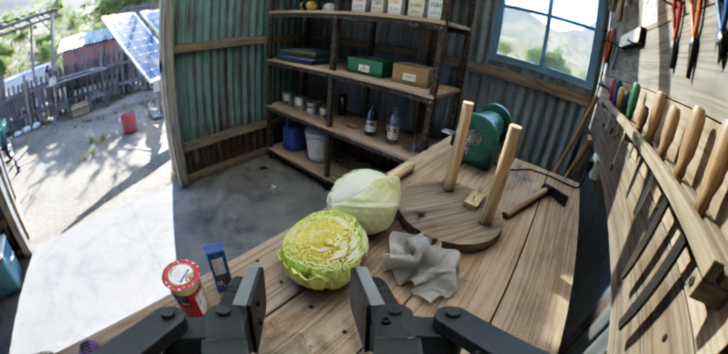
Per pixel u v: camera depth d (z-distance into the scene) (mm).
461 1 1868
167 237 1672
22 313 616
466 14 1882
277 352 402
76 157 2317
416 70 1776
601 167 853
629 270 293
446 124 2261
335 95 2855
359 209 627
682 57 283
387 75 1976
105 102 4227
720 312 84
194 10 1814
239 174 2535
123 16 2790
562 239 737
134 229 1648
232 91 2408
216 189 2275
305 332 449
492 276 607
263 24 2400
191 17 1816
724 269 91
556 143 1782
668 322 161
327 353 417
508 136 630
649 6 474
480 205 817
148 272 1369
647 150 331
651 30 469
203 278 508
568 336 624
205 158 2418
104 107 3954
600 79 1307
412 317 87
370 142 2049
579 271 895
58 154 2283
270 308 481
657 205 316
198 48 1938
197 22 1886
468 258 659
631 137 439
